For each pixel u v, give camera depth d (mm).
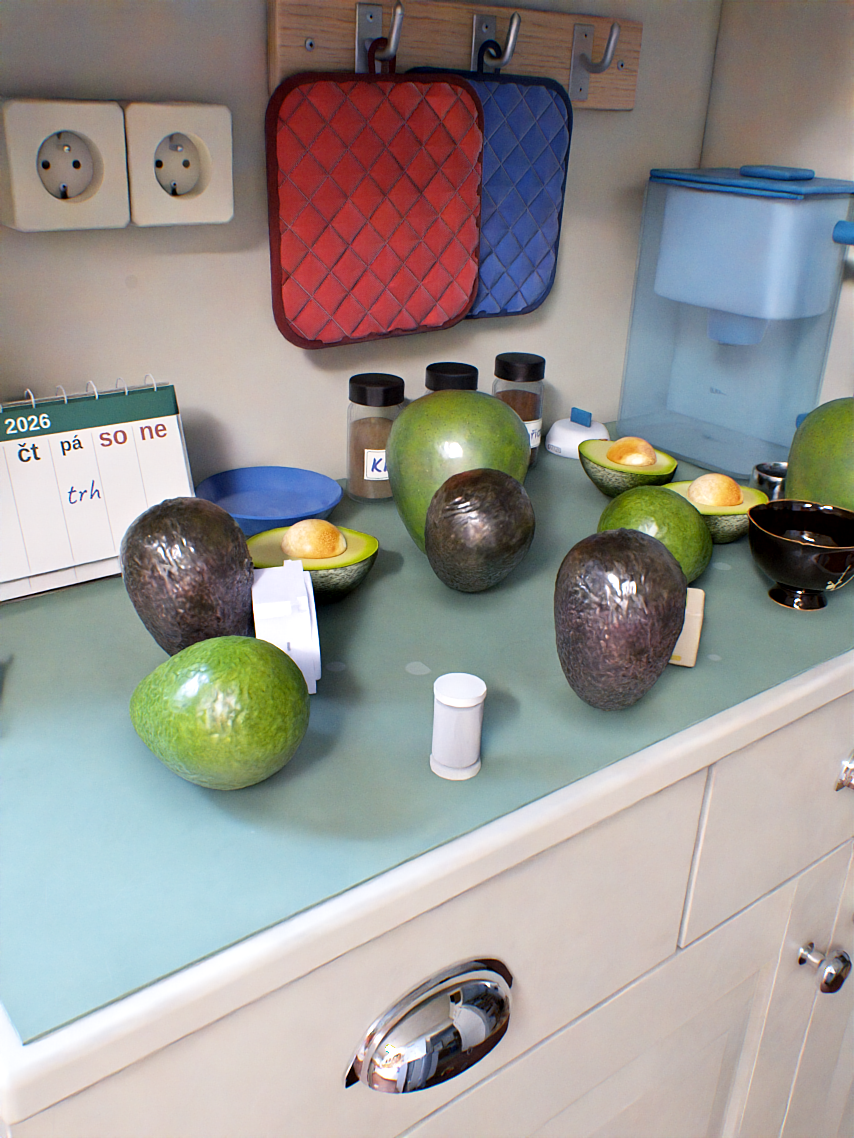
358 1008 484
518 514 646
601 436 975
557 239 921
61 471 672
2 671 592
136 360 753
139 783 505
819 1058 904
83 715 556
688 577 685
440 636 652
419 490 722
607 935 603
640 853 594
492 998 519
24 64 644
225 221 718
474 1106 579
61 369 722
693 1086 759
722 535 779
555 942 571
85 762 519
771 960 769
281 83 712
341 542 675
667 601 528
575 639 542
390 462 743
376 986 487
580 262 987
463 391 736
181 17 691
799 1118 926
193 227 745
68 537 676
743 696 603
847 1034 948
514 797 508
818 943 810
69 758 521
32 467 661
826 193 844
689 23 967
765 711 597
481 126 819
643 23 934
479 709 508
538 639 654
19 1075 360
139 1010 387
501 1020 521
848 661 650
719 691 607
